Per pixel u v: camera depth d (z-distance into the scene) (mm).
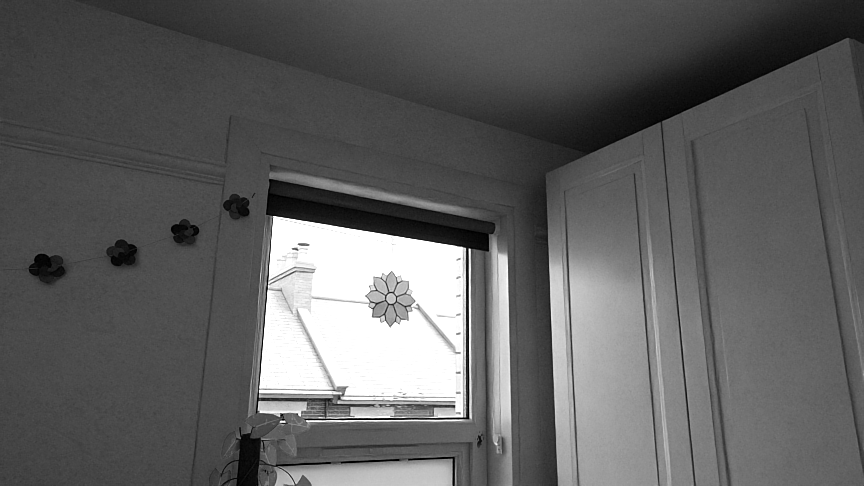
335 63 1924
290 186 1881
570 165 2107
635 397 1747
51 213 1512
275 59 1907
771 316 1452
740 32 1750
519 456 2066
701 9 1650
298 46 1836
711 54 1859
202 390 1590
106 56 1657
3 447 1371
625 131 2380
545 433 2162
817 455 1327
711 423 1535
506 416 2105
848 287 1321
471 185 2197
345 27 1740
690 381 1600
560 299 2054
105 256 1523
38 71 1564
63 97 1581
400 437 2005
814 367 1356
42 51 1579
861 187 1323
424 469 2077
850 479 1270
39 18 1592
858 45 1407
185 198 1685
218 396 1604
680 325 1649
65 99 1583
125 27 1699
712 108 1662
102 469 1457
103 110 1624
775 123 1512
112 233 1573
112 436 1481
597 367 1883
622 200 1893
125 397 1511
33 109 1540
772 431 1413
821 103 1422
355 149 1977
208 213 1709
